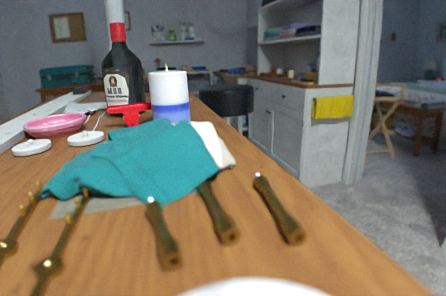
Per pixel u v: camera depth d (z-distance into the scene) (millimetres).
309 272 166
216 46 3629
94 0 3007
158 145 309
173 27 3387
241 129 2962
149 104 532
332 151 1959
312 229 209
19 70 2985
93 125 566
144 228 216
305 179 1967
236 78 2838
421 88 3220
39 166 347
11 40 2847
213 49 3630
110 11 1156
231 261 179
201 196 264
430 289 1034
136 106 524
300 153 1889
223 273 168
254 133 2764
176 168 282
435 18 4167
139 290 155
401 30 4462
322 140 1898
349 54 1738
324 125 1861
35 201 247
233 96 1525
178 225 219
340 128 1913
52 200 259
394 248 1317
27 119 577
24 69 3001
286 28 2150
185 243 197
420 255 1246
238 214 232
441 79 4130
